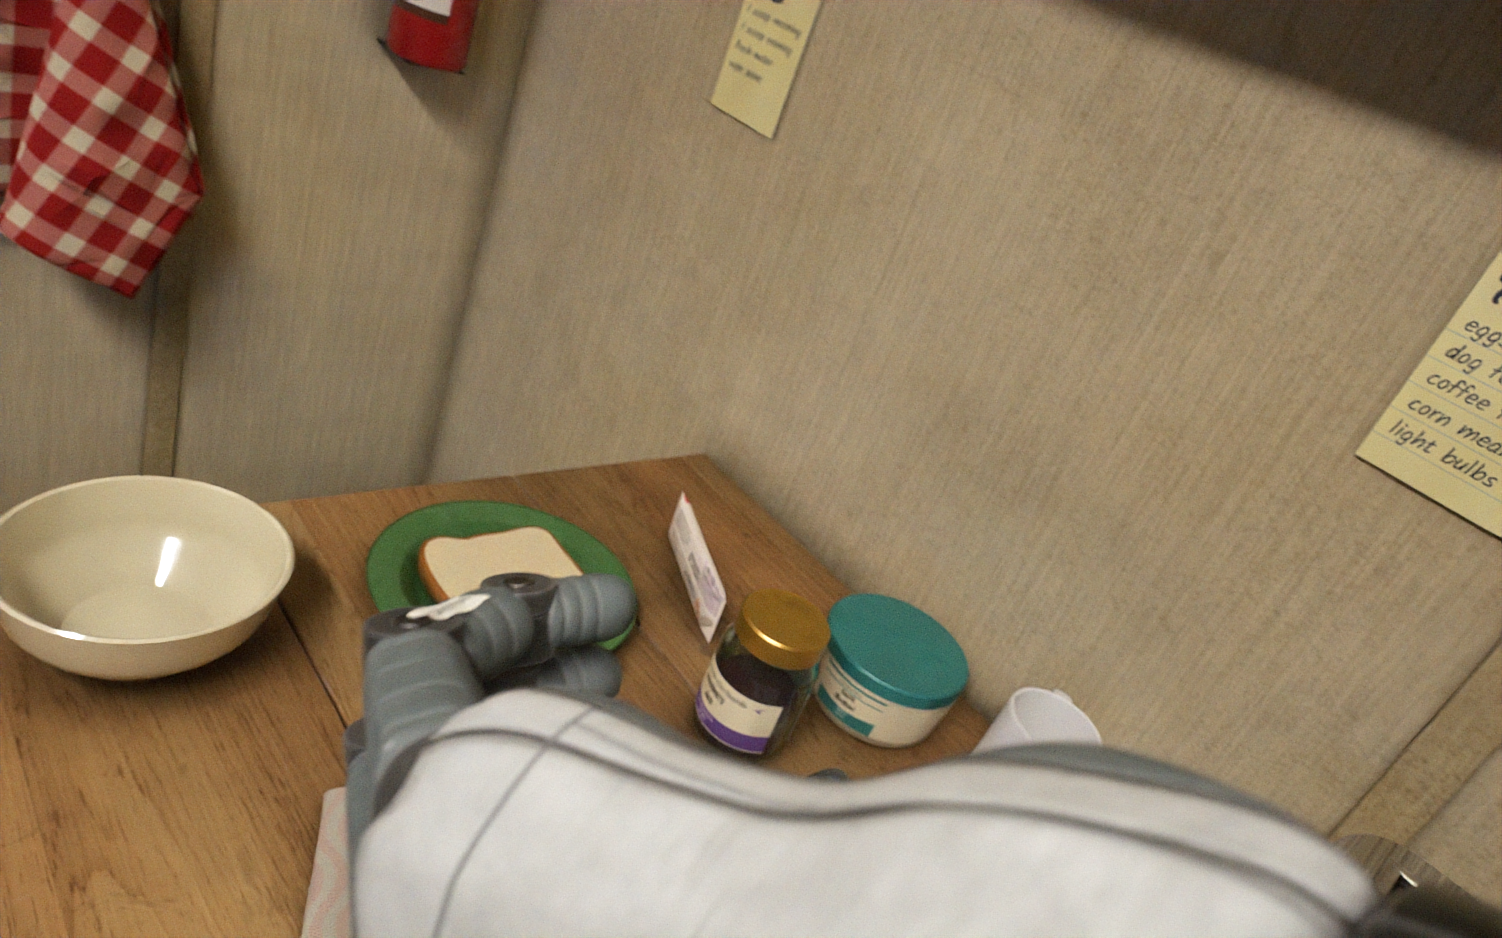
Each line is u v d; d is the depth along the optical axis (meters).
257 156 1.127
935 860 0.085
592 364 1.207
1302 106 0.636
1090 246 0.745
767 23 0.955
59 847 0.477
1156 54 0.699
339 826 0.525
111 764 0.523
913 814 0.089
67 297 1.082
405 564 0.720
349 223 1.240
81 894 0.463
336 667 0.631
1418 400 0.601
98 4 0.867
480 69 1.238
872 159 0.883
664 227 1.092
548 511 0.861
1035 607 0.802
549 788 0.102
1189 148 0.688
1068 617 0.782
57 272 1.062
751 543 0.934
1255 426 0.672
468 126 1.270
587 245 1.195
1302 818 0.670
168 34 0.943
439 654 0.145
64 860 0.473
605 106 1.149
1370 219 0.614
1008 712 0.686
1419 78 0.591
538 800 0.101
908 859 0.086
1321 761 0.659
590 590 0.188
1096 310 0.745
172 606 0.619
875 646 0.751
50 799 0.495
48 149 0.893
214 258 1.159
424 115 1.225
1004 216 0.794
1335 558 0.643
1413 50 0.592
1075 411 0.764
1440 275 0.591
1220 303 0.682
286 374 1.299
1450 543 0.598
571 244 1.219
